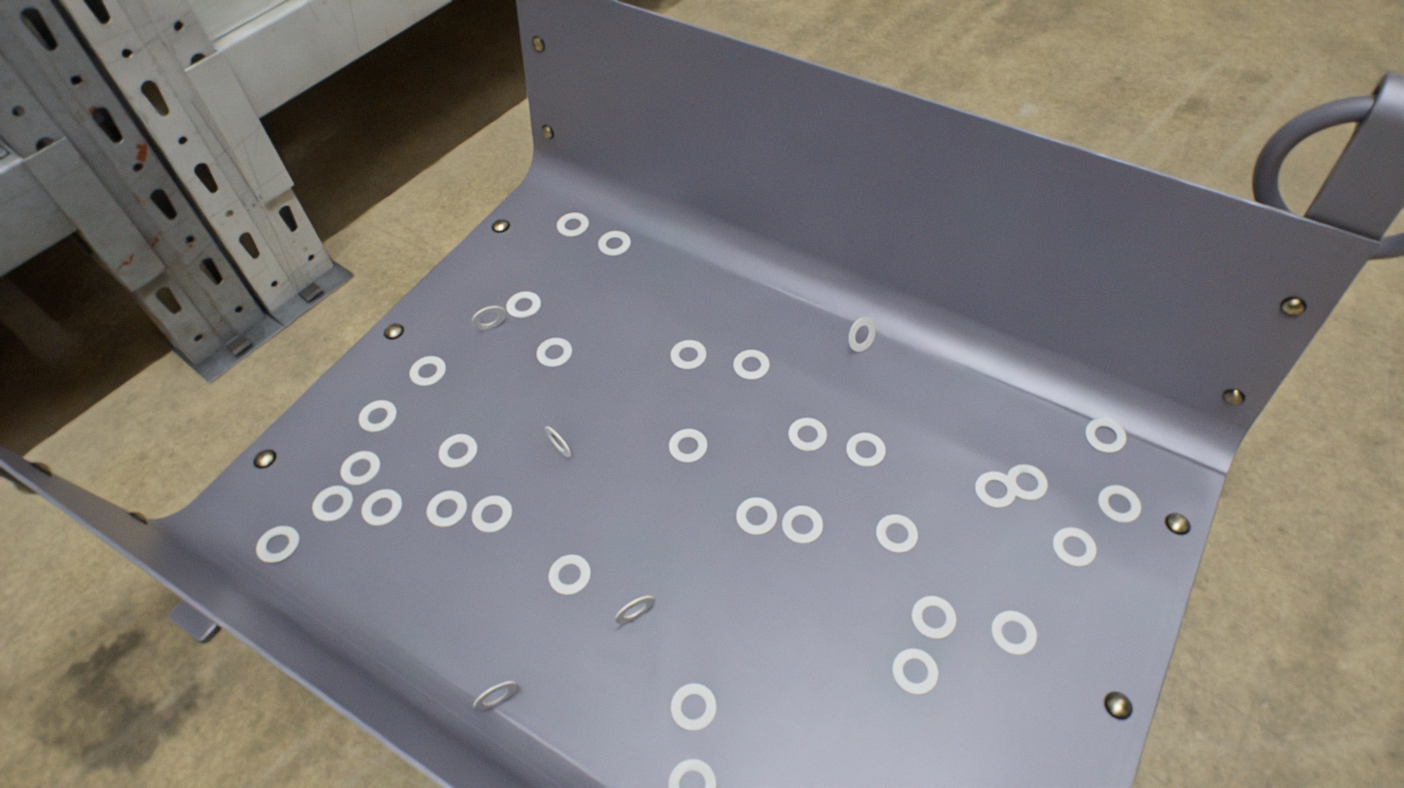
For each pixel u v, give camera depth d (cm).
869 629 47.2
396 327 60.3
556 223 66.1
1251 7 89.8
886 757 43.4
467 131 82.7
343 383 58.1
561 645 47.3
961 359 57.3
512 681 46.3
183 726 51.7
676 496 52.3
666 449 54.2
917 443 53.8
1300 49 85.4
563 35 60.2
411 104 85.4
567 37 60.1
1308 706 50.1
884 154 52.8
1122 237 48.3
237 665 53.7
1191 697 50.6
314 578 50.1
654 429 55.1
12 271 74.1
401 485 53.4
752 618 47.8
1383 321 65.8
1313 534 56.1
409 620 48.4
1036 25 89.3
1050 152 47.5
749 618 47.8
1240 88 82.3
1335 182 41.5
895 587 48.5
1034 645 46.4
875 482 52.4
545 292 62.1
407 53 90.4
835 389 56.4
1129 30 88.2
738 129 57.3
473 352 59.2
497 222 65.9
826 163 55.4
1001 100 82.5
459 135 82.4
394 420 56.2
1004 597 48.0
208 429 64.0
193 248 62.4
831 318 59.8
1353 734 49.1
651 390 56.9
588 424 55.5
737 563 49.7
